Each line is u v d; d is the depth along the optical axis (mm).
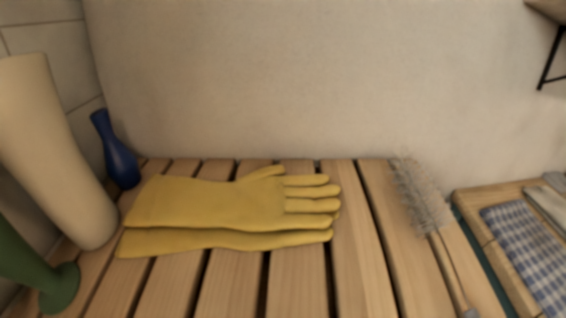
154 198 238
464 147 310
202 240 202
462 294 107
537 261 160
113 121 310
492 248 226
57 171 119
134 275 153
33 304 82
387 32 216
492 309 93
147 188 251
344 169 307
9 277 59
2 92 59
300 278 168
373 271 166
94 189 172
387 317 123
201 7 206
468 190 362
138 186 277
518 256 183
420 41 214
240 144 331
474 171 346
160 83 269
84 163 162
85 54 209
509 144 293
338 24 218
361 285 156
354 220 224
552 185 298
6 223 68
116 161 235
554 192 256
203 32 228
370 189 268
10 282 78
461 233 180
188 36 229
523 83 207
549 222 210
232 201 236
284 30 227
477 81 230
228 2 204
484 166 336
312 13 212
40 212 141
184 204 230
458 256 156
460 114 271
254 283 165
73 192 138
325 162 324
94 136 259
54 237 157
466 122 278
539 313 106
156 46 234
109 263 164
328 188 256
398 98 270
